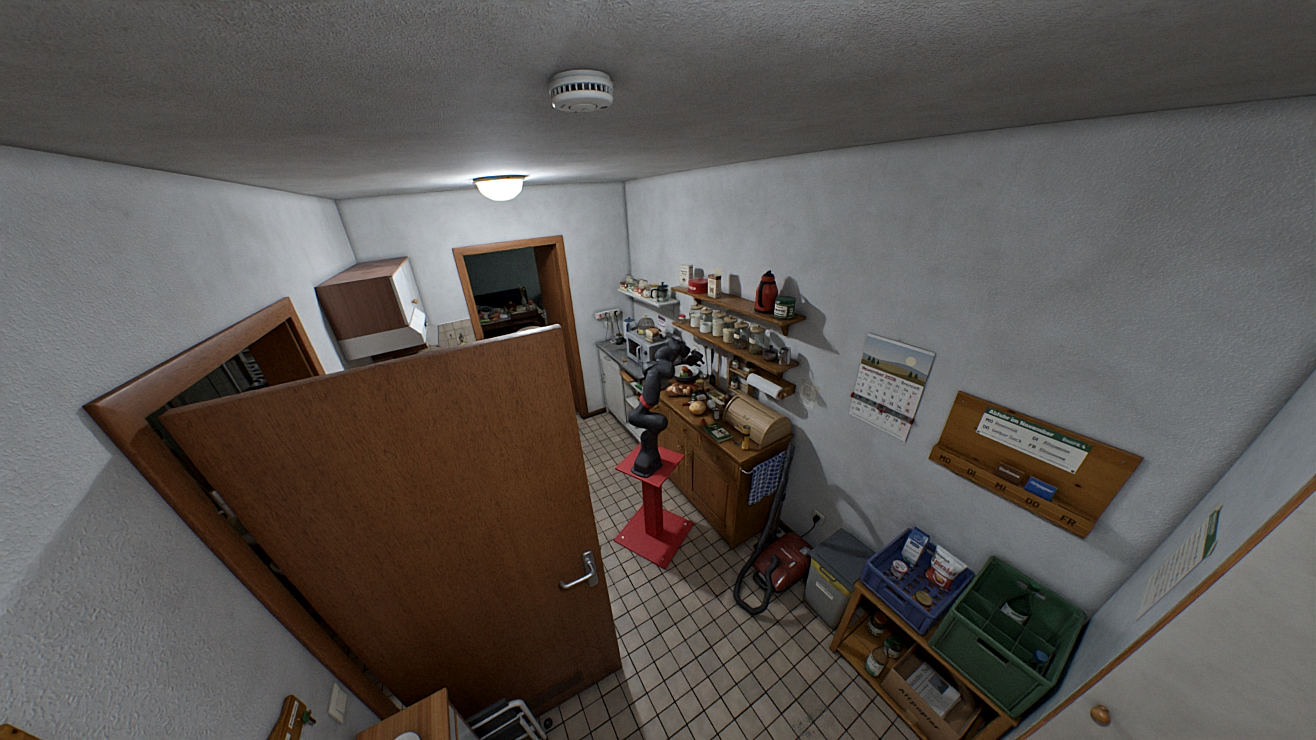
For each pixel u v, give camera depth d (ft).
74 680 1.359
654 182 9.421
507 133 2.905
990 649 3.882
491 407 3.093
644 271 11.247
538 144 3.545
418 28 1.128
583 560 4.384
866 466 5.996
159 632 1.770
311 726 2.612
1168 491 3.001
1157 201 2.674
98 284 1.961
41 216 1.716
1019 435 3.941
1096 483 3.425
